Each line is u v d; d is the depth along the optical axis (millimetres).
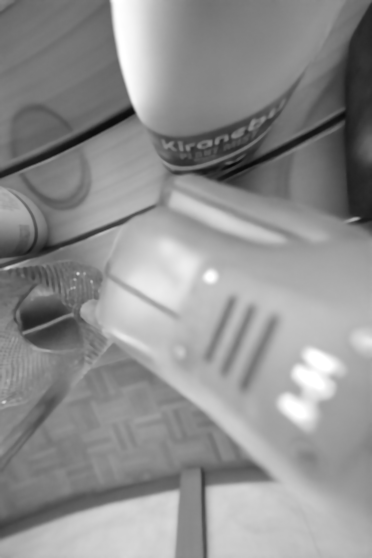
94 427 1035
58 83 168
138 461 1048
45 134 178
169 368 61
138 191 178
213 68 73
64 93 169
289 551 767
